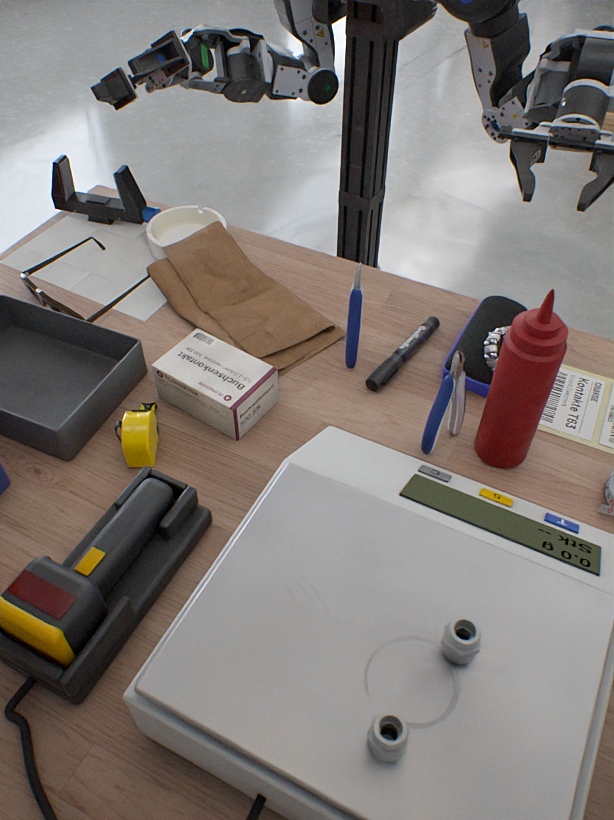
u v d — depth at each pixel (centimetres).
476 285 235.8
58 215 103.0
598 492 69.6
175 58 93.9
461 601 50.6
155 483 62.9
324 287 91.8
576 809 42.9
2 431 73.1
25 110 322.8
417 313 88.3
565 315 225.5
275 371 74.0
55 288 91.2
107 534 59.1
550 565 54.6
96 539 58.9
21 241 98.4
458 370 65.4
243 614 49.8
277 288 88.5
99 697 55.6
